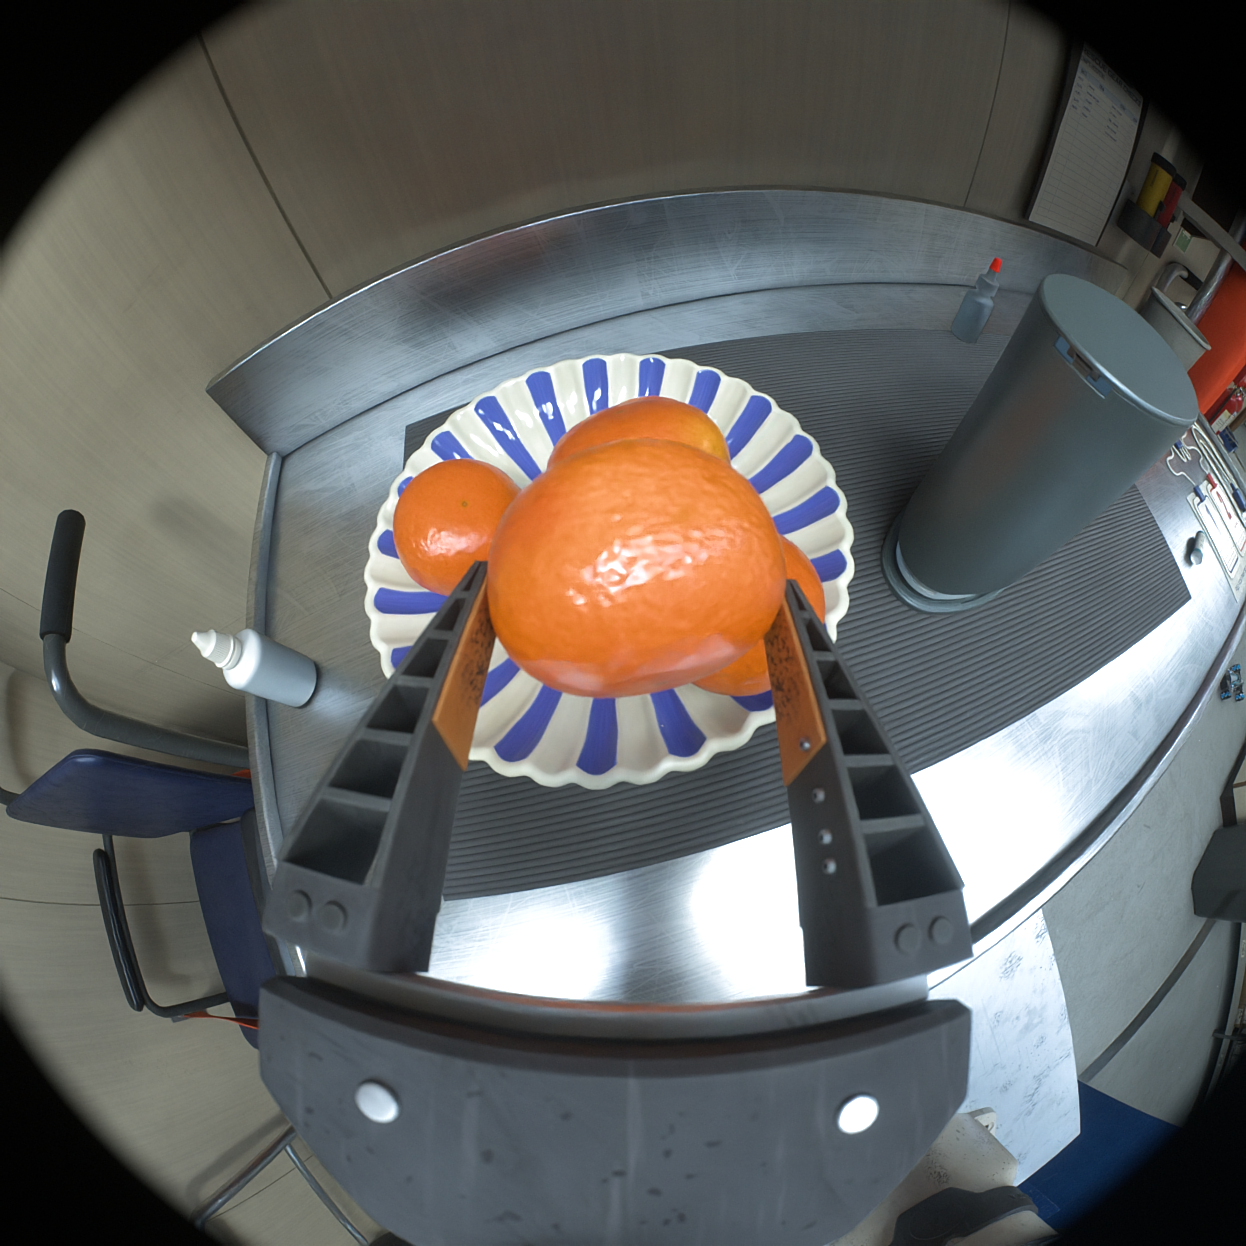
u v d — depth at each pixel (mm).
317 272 203
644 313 317
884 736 74
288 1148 258
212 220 120
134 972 246
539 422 243
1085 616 199
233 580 420
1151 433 68
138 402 188
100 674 394
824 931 63
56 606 141
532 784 199
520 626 79
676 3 87
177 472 266
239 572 415
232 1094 284
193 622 438
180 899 466
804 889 74
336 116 107
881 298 318
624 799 194
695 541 71
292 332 216
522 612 77
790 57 128
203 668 530
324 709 222
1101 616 198
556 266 259
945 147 188
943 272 317
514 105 148
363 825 69
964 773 184
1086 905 692
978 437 125
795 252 289
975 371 275
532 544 74
